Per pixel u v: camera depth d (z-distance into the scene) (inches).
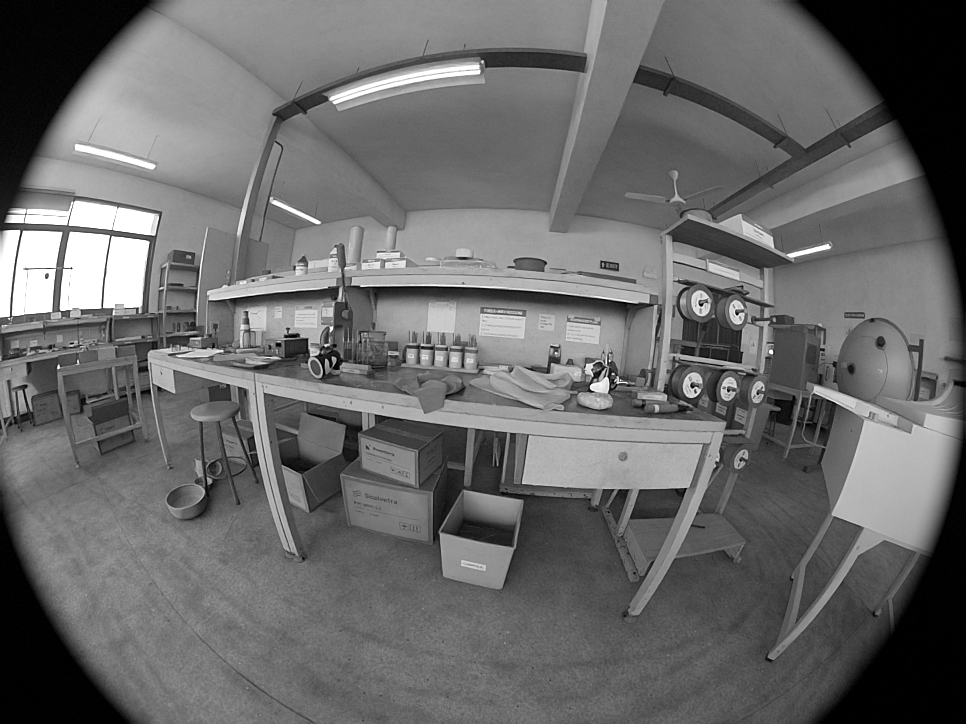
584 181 98.21
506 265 177.07
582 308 48.04
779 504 39.15
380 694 14.39
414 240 184.11
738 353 100.99
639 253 160.36
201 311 52.83
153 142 33.04
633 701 11.75
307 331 57.93
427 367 39.73
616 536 42.21
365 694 13.92
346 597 27.55
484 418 23.21
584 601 29.37
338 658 17.72
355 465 45.12
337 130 80.49
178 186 74.97
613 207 141.37
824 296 82.04
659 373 37.45
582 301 47.85
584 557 39.00
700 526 34.81
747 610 17.23
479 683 17.42
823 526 14.97
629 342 46.41
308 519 42.18
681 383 33.89
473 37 38.92
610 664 17.97
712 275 151.14
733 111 30.93
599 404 22.61
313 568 31.11
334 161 94.00
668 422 20.61
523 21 31.27
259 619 18.67
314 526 40.75
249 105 40.58
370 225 187.46
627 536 40.08
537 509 54.37
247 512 38.24
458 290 51.21
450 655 21.22
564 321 48.93
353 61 43.83
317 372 27.06
